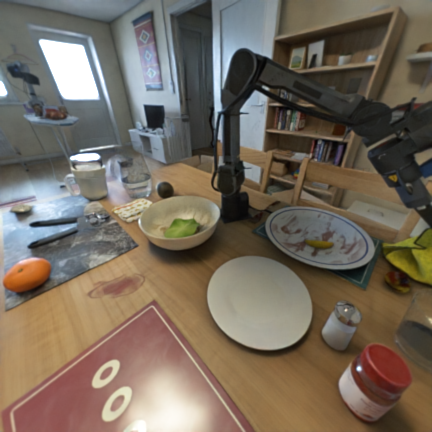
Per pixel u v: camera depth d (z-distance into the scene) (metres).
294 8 1.694
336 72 1.613
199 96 4.057
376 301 0.385
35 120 1.840
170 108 3.483
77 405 0.261
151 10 2.887
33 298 0.401
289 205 0.714
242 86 0.424
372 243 0.488
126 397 0.266
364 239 0.506
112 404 0.261
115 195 0.803
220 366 0.296
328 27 1.358
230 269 0.438
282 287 0.403
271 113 1.932
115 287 0.418
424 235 0.409
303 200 0.827
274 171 2.137
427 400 0.266
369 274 0.435
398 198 0.624
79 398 0.267
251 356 0.306
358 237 0.518
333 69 1.422
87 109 4.322
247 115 2.198
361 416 0.243
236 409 0.254
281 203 0.728
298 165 2.130
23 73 1.941
